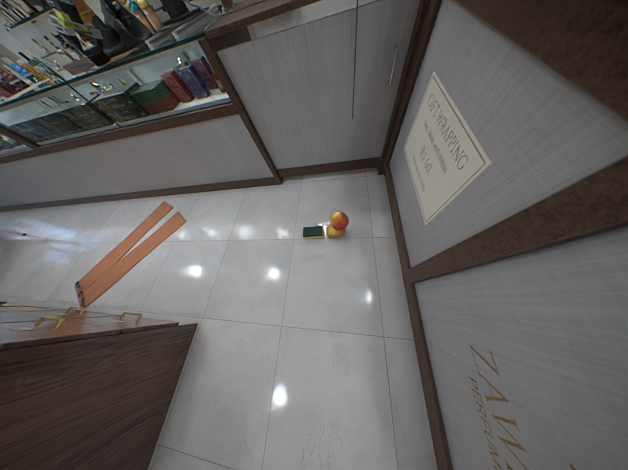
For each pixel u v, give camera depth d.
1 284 1.543
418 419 0.626
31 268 1.562
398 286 0.851
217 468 0.676
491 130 0.329
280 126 0.947
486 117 0.339
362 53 0.650
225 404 0.770
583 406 0.208
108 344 0.606
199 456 0.705
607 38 0.175
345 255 0.986
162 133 1.011
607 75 0.175
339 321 0.832
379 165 1.171
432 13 0.501
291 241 1.110
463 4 0.376
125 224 1.580
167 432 0.766
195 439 0.734
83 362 0.548
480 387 0.367
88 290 1.268
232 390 0.790
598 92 0.181
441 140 0.493
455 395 0.451
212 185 1.461
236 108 0.846
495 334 0.328
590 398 0.202
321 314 0.864
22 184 1.637
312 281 0.955
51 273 1.468
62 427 0.505
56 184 1.601
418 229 0.656
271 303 0.944
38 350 0.468
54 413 0.492
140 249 1.367
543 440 0.251
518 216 0.265
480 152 0.355
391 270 0.894
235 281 1.056
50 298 1.326
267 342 0.855
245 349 0.861
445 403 0.497
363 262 0.945
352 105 0.824
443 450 0.486
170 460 0.718
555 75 0.229
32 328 0.576
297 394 0.733
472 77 0.374
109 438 0.605
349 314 0.837
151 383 0.738
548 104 0.238
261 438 0.691
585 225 0.192
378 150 1.057
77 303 1.243
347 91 0.771
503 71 0.302
